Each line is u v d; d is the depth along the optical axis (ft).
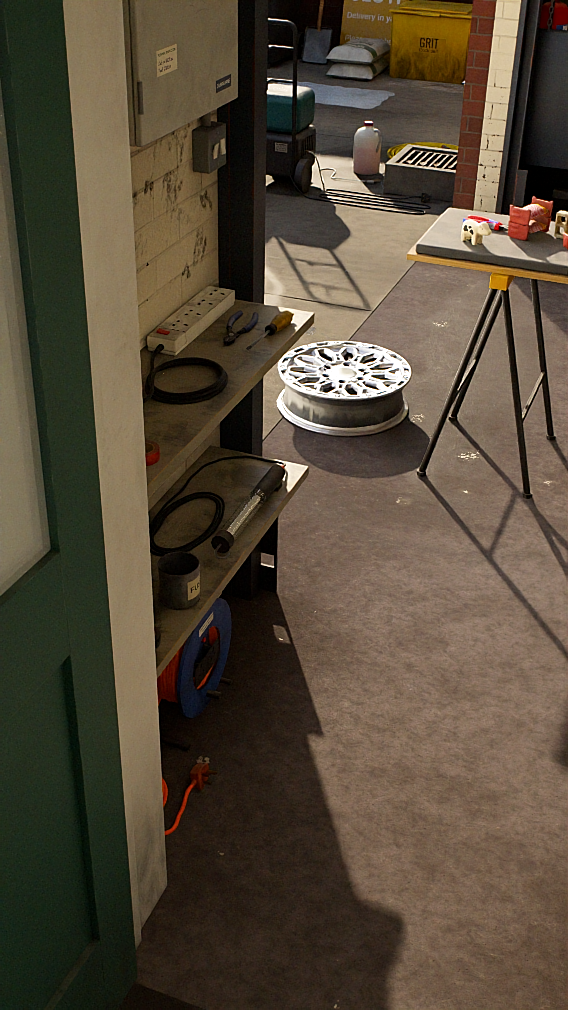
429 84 27.973
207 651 8.680
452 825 7.949
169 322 7.717
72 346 4.526
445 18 27.360
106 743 5.679
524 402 13.489
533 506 11.527
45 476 4.628
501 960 7.039
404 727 8.770
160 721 8.769
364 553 10.754
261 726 8.746
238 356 7.544
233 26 6.912
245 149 7.988
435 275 16.961
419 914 7.314
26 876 5.313
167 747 8.534
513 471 12.112
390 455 12.348
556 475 12.060
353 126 24.338
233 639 9.630
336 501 11.528
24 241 4.094
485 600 10.169
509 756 8.530
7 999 5.424
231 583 10.067
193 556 7.345
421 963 7.009
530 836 7.880
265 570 10.109
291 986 6.855
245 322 8.025
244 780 8.267
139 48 5.909
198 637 8.265
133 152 6.951
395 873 7.587
